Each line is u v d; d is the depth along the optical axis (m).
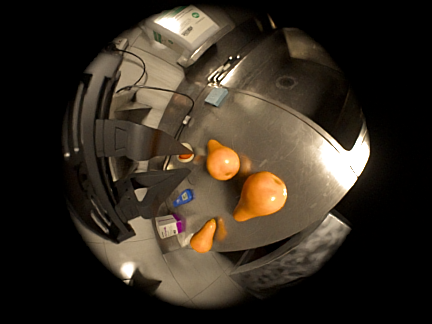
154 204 0.052
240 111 0.192
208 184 0.228
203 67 0.265
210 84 0.322
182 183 0.331
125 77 0.140
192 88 0.329
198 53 0.142
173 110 0.370
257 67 0.243
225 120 0.222
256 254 0.431
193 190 0.272
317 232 0.055
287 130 0.115
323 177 0.063
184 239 0.280
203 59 0.232
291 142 0.109
